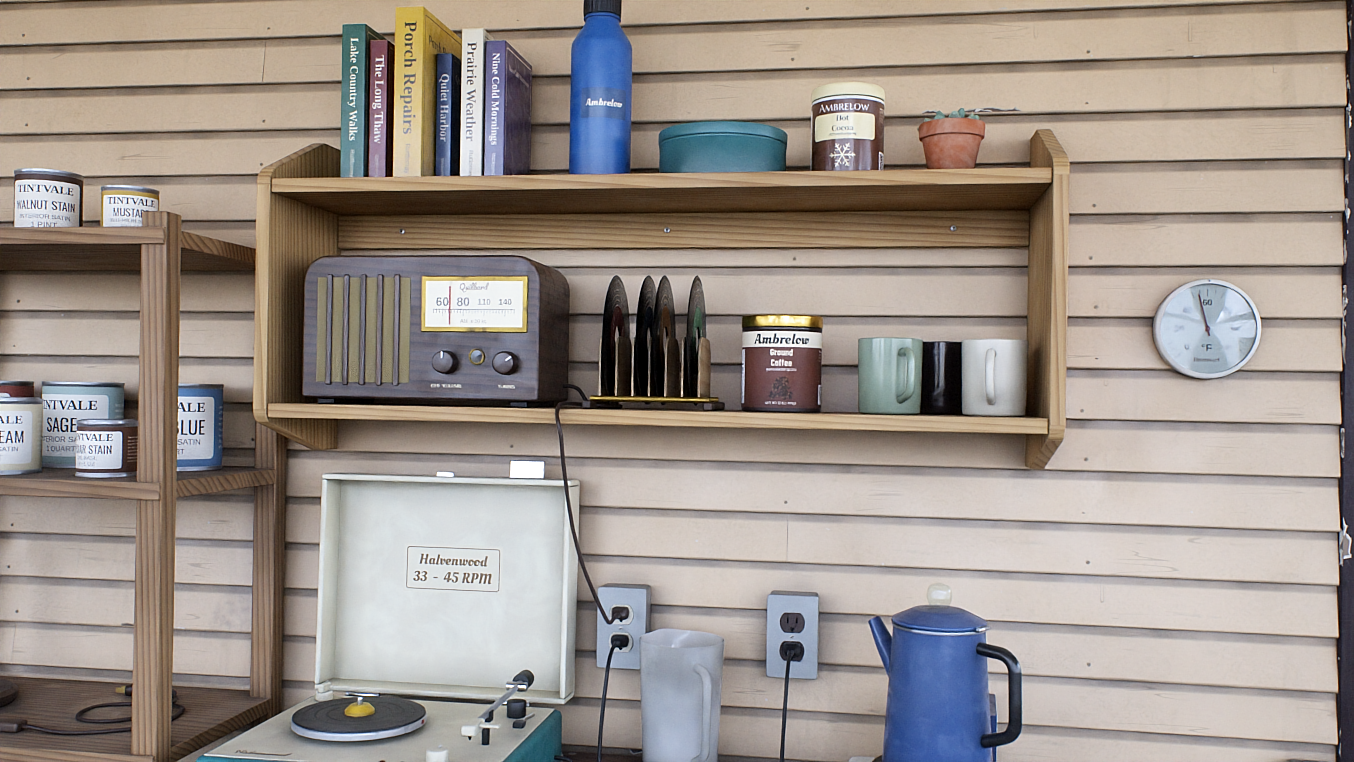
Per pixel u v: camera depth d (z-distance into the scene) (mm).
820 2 1700
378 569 1768
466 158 1619
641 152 1742
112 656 1875
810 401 1543
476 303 1571
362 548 1773
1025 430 1436
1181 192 1619
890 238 1665
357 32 1640
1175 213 1619
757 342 1544
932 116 1674
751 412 1499
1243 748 1604
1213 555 1609
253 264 1734
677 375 1653
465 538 1748
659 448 1734
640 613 1686
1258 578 1596
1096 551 1634
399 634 1758
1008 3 1656
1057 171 1429
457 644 1743
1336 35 1588
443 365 1562
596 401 1601
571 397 1756
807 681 1698
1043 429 1433
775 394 1531
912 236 1660
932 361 1575
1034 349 1567
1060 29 1648
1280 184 1599
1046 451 1495
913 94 1679
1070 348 1640
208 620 1848
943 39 1673
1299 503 1592
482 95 1617
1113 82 1636
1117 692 1630
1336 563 1584
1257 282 1604
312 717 1519
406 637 1756
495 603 1736
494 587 1737
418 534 1760
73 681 1867
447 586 1749
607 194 1569
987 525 1662
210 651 1850
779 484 1707
